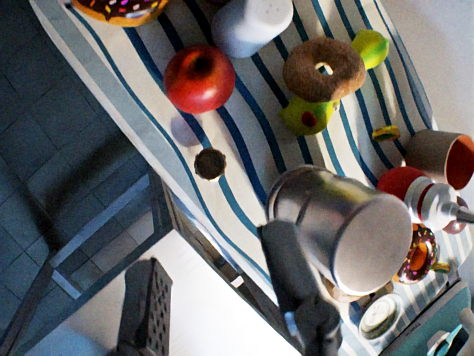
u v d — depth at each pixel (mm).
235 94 336
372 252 256
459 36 434
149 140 318
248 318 556
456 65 479
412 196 354
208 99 271
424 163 387
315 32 349
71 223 1119
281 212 335
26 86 966
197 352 538
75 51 275
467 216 294
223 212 358
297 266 88
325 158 387
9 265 1061
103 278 496
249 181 361
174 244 483
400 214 258
